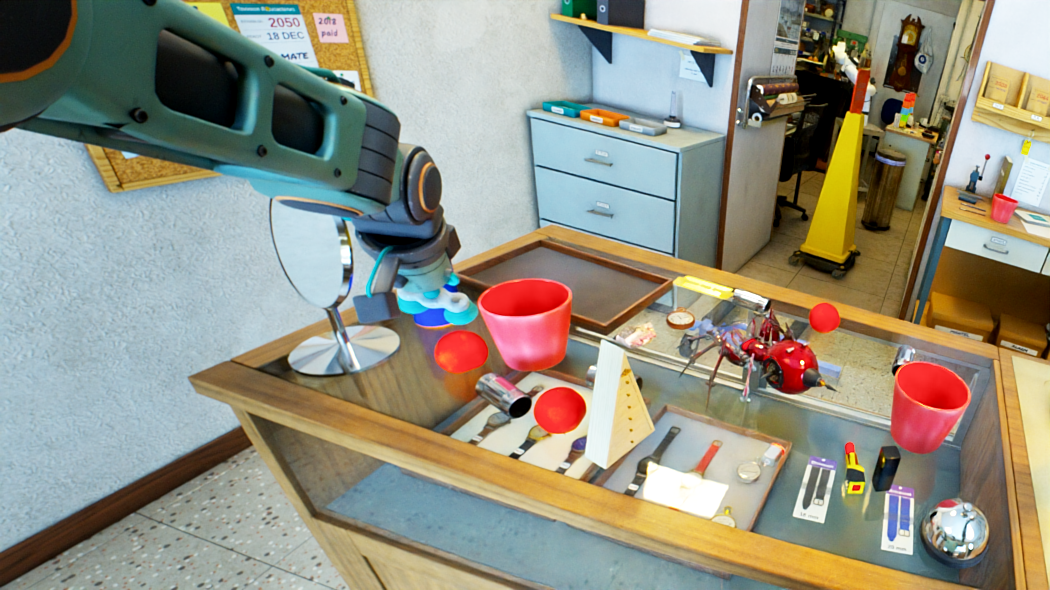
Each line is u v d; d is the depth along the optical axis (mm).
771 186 3151
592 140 1936
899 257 3838
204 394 447
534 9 1783
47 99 111
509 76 1770
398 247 382
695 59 1998
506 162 1882
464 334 555
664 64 2191
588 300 763
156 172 883
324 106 243
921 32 6348
